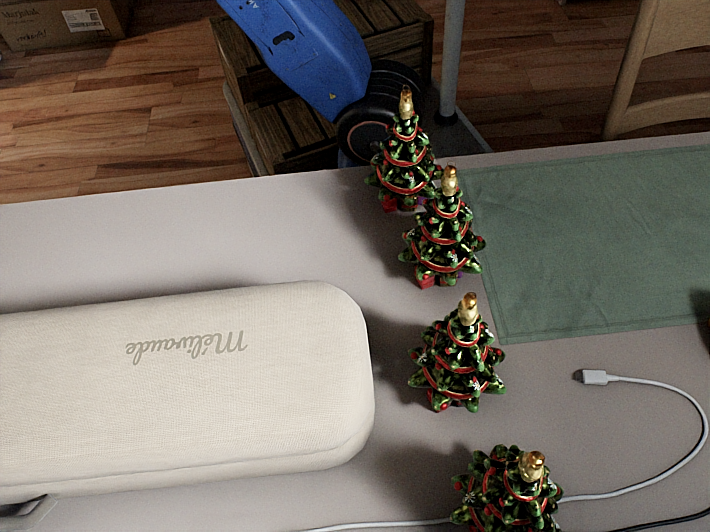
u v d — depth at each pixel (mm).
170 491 508
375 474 507
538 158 721
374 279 628
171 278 644
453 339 462
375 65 963
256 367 462
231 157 1807
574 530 471
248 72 1327
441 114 1434
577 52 2024
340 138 957
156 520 494
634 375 547
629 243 636
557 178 698
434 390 506
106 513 500
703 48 2002
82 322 496
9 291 646
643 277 609
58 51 2210
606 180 692
